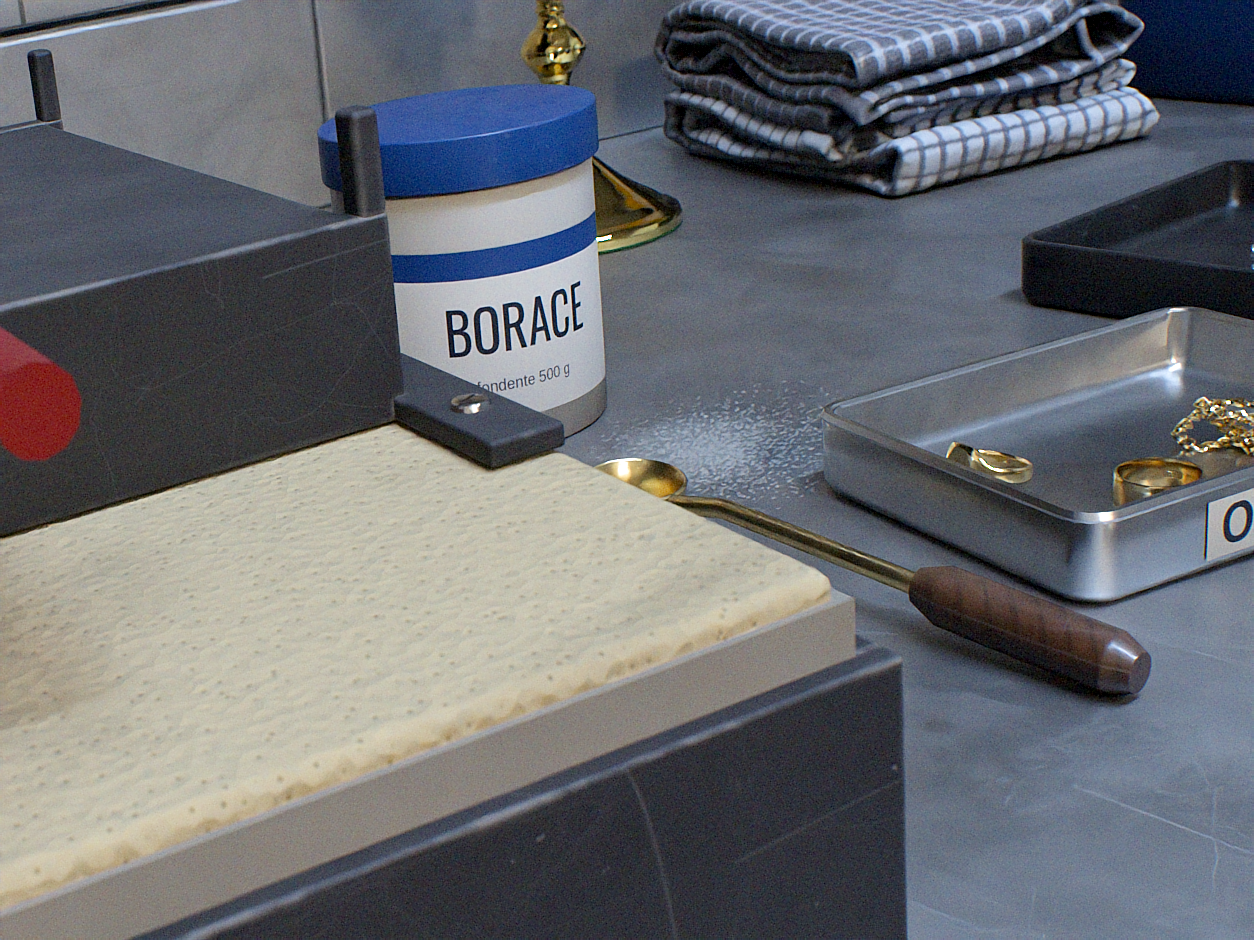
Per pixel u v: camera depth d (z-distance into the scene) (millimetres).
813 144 758
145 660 263
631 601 258
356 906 227
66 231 362
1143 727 338
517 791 238
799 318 605
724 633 251
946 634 383
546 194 507
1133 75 774
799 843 257
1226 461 436
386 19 873
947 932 289
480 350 514
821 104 754
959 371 472
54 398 225
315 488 319
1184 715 340
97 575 296
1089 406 482
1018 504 394
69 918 216
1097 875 298
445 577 275
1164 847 302
